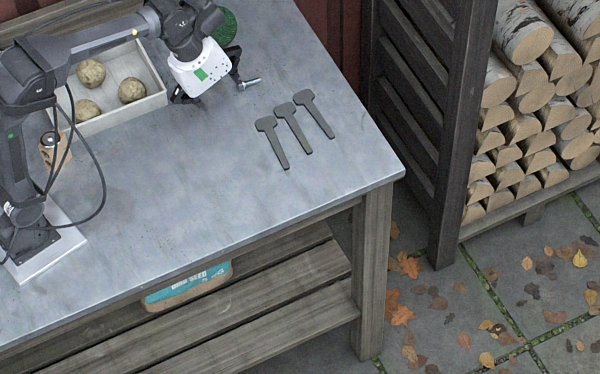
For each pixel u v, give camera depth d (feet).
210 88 7.553
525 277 9.835
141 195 7.097
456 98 7.931
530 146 9.216
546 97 8.688
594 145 9.787
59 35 7.613
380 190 7.368
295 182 7.125
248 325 8.698
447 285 9.810
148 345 8.624
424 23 8.096
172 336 8.662
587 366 9.367
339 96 7.492
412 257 9.971
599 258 9.924
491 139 8.853
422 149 9.158
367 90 9.643
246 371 9.411
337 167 7.181
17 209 6.431
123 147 7.303
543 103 8.738
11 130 6.025
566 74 8.592
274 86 7.551
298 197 7.063
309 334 8.645
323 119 7.358
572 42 8.623
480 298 9.734
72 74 7.625
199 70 6.803
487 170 9.156
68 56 5.923
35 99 5.906
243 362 8.530
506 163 9.265
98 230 6.963
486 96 8.237
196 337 8.652
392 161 7.197
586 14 8.212
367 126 7.352
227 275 8.862
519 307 9.676
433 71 8.295
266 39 7.778
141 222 6.988
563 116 9.016
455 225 9.366
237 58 7.057
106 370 8.519
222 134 7.343
